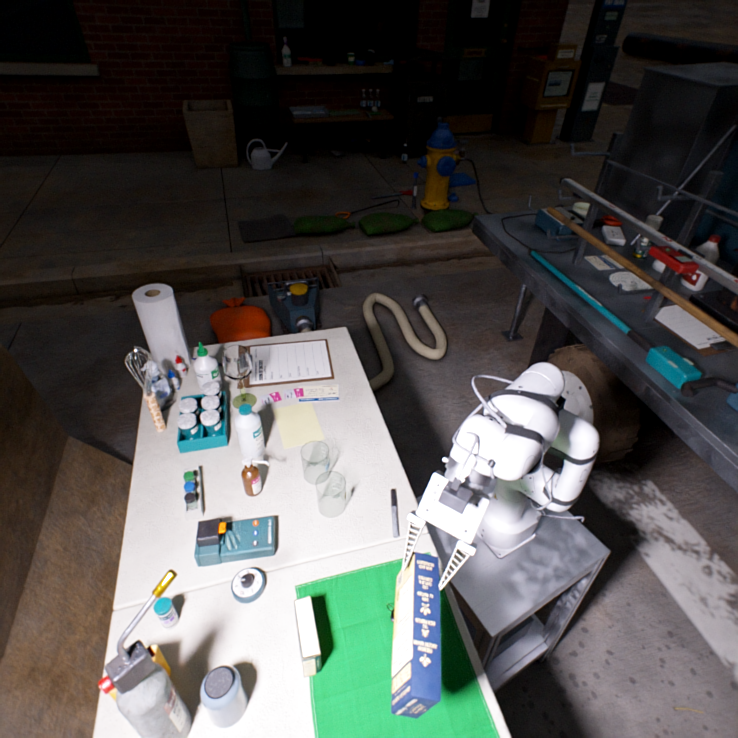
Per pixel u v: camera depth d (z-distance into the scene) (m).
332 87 5.932
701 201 1.616
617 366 1.877
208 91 5.633
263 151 5.411
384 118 5.663
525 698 1.603
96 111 5.488
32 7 4.983
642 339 1.831
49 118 5.425
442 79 5.614
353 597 1.089
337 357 1.747
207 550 1.113
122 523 1.944
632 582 1.908
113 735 0.900
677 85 2.396
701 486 2.268
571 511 2.143
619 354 1.857
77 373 2.771
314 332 1.862
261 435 1.358
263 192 4.982
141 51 5.273
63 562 1.657
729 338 1.639
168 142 5.839
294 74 5.600
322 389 1.611
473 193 5.096
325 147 6.220
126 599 1.080
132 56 5.279
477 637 1.166
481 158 6.008
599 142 6.600
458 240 4.189
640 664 1.692
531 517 1.251
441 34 5.903
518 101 6.629
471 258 4.146
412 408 2.611
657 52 11.812
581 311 2.055
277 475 1.340
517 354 2.998
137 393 2.655
